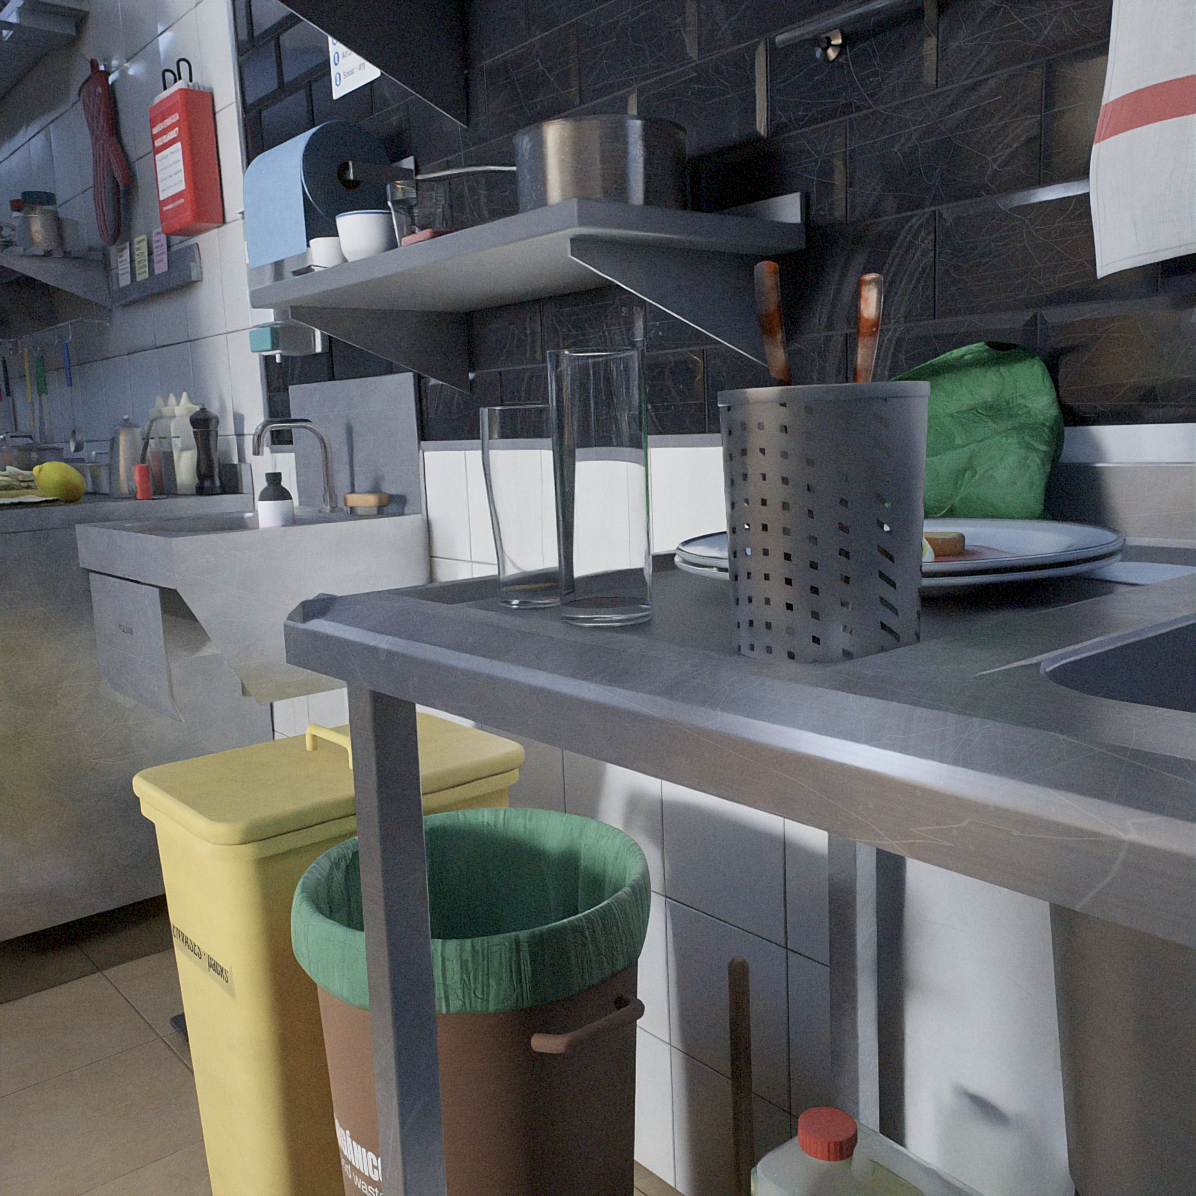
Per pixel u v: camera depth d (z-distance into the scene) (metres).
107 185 2.572
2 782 2.048
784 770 0.444
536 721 0.569
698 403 1.307
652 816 1.462
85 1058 1.914
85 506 2.094
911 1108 1.198
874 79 1.077
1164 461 0.916
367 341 1.544
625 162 1.101
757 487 0.556
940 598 0.743
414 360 1.592
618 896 1.082
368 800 0.794
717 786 0.474
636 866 1.161
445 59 1.550
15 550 2.027
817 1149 1.041
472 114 1.570
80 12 2.643
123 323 2.757
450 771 1.409
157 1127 1.714
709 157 1.254
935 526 0.939
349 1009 1.064
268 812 1.274
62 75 2.851
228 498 2.262
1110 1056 0.459
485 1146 1.050
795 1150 1.065
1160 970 0.433
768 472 0.549
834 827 0.428
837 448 0.632
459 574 1.744
